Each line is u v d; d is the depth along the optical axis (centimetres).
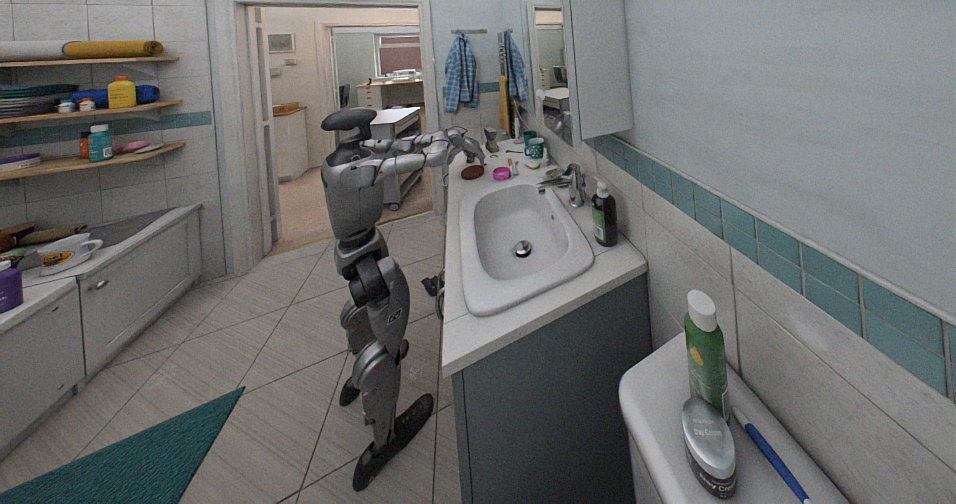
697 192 44.4
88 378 89.4
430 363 90.2
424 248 142.9
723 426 31.4
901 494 25.0
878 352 25.8
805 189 30.9
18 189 107.6
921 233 23.2
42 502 64.4
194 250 124.5
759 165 35.5
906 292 23.9
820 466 30.9
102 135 106.6
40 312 78.8
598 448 52.1
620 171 65.6
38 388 77.4
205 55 130.9
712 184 42.4
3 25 107.6
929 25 22.0
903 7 23.2
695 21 43.1
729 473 28.4
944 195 22.0
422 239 149.8
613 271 55.9
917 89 22.9
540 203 86.7
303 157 244.8
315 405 80.6
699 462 29.3
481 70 187.3
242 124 135.5
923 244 23.2
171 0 126.9
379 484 65.3
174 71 126.4
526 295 50.6
